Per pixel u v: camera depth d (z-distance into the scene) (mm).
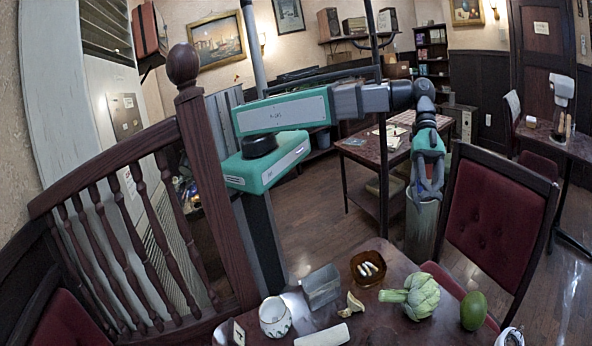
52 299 278
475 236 551
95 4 527
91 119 431
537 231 305
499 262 437
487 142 1965
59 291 313
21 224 249
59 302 288
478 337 265
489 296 756
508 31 1276
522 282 335
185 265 1032
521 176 380
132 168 422
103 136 490
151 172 873
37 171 360
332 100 585
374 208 1575
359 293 503
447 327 327
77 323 322
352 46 3183
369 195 1739
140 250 464
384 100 530
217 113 833
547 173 687
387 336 379
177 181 1686
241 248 546
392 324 398
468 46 1902
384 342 371
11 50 200
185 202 1316
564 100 436
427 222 1084
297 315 500
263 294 1071
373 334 397
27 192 298
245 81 2736
